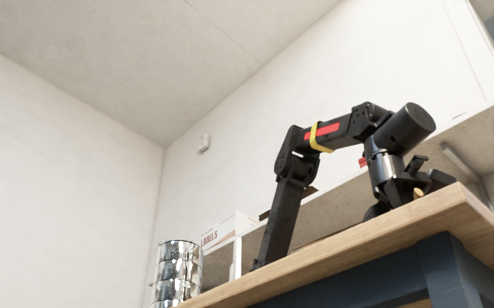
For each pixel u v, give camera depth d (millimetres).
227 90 2703
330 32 2147
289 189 966
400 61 1696
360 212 1423
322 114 1931
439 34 1599
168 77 2638
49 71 2636
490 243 534
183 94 2743
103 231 2509
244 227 1704
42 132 2506
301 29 2339
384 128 697
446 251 503
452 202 478
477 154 1174
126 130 2968
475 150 1161
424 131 657
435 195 498
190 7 2261
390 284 545
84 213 2473
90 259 2378
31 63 2592
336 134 833
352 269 599
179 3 2245
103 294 2344
